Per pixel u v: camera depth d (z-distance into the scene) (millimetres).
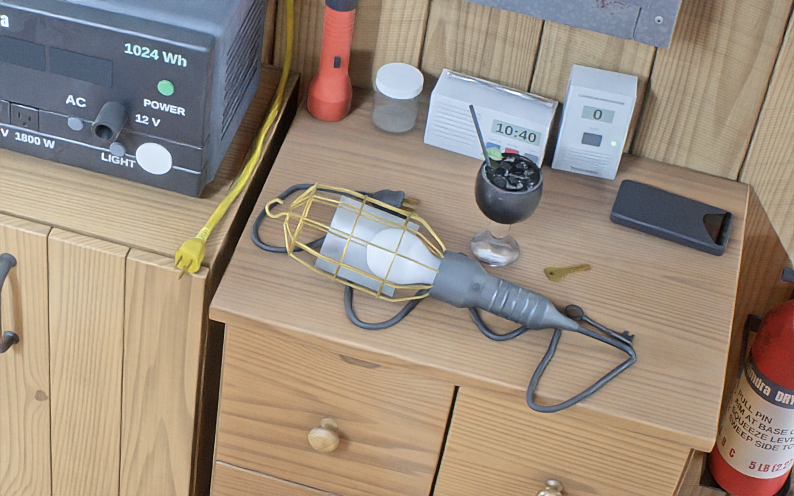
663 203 1962
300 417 1943
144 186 1995
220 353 2103
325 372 1880
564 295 1877
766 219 2044
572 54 1993
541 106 1989
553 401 1775
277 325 1845
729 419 2160
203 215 1962
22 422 2182
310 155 2037
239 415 1977
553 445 1830
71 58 1881
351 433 1931
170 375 2023
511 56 2027
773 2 1849
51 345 2062
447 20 2026
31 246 1960
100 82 1890
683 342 1828
